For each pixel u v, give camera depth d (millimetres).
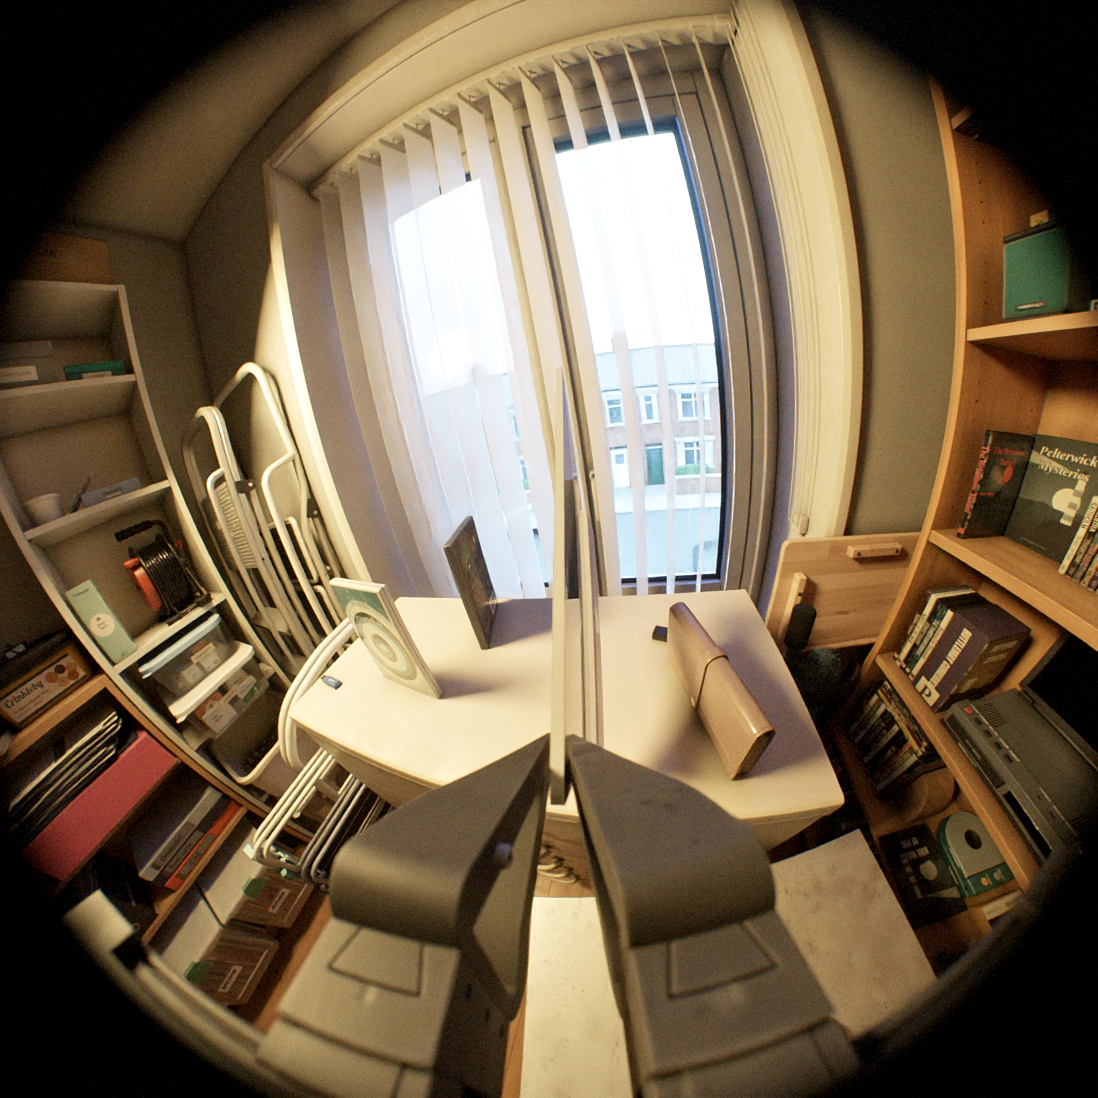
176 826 295
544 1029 103
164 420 491
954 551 248
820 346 365
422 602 637
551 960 170
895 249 192
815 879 172
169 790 373
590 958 168
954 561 298
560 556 100
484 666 429
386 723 340
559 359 586
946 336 220
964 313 142
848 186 169
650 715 306
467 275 489
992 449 176
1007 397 154
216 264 396
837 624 524
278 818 304
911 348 262
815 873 178
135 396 326
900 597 373
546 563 766
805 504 538
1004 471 177
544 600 569
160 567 422
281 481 733
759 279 448
